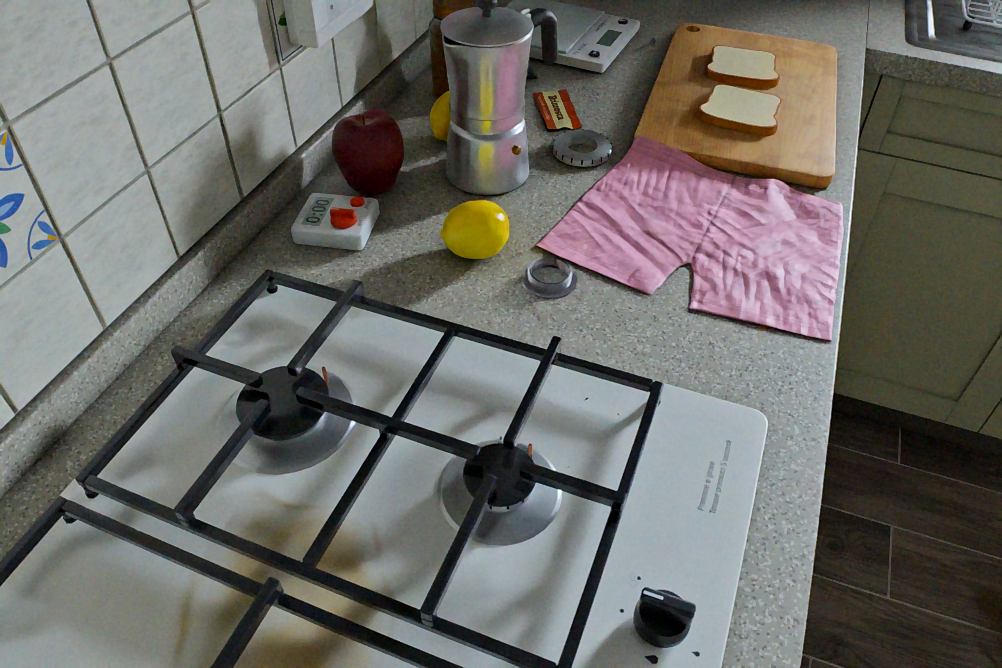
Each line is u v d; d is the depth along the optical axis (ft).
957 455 5.597
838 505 5.298
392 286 2.488
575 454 2.000
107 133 1.955
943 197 4.253
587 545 1.812
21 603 1.691
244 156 2.522
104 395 2.154
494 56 2.468
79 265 1.984
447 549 1.803
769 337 2.330
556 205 2.807
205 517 1.858
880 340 5.088
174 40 2.084
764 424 2.071
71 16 1.752
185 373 2.112
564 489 1.786
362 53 3.052
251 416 1.905
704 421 2.078
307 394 1.957
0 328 1.803
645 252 2.604
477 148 2.724
